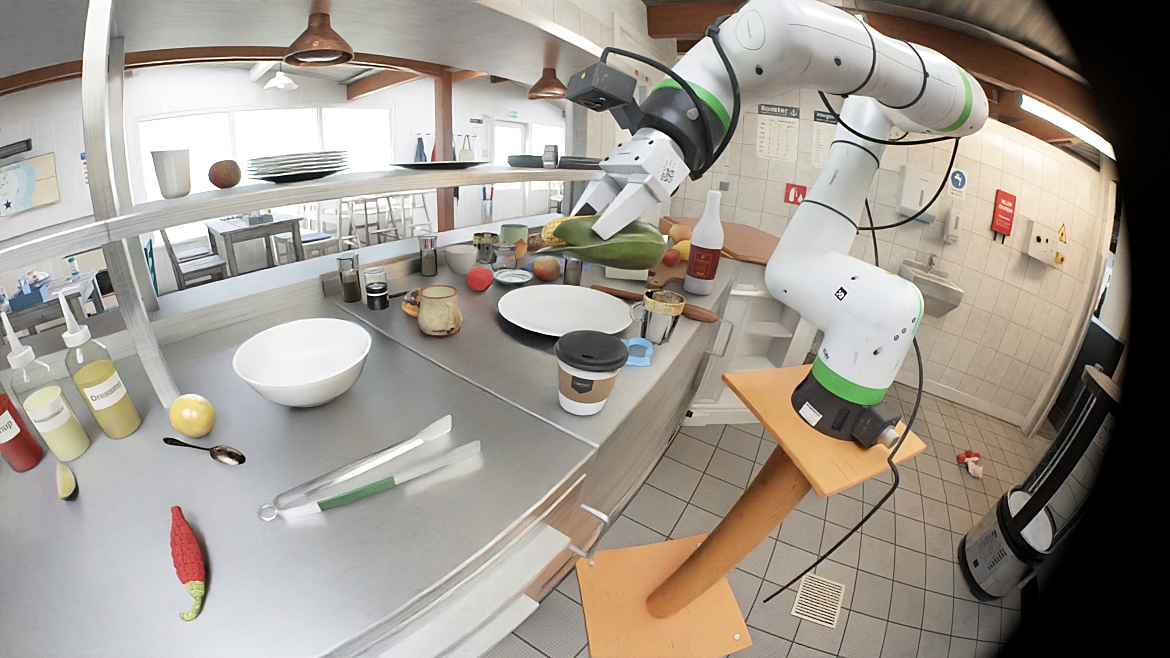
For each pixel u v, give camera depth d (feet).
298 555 0.820
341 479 1.119
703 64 0.969
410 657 0.714
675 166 1.063
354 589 0.736
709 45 0.904
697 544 2.963
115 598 0.494
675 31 5.116
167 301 2.223
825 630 1.390
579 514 1.837
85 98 0.806
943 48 1.570
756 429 4.644
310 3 1.627
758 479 1.611
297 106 12.372
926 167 3.510
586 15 4.075
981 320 2.970
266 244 12.802
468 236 3.929
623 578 2.771
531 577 1.007
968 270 3.167
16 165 5.781
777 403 1.445
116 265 1.111
